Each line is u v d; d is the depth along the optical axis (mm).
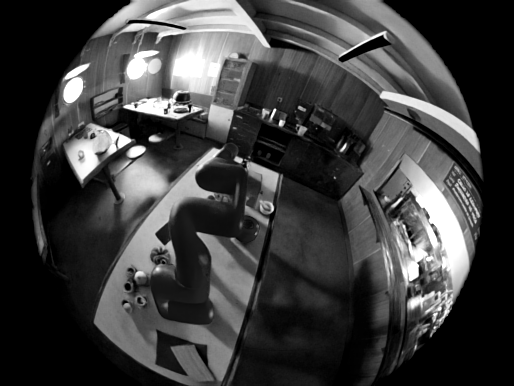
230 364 276
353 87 1727
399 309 489
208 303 298
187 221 269
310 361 629
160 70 1952
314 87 1986
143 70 1512
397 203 1389
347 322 1033
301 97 2181
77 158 571
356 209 2118
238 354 325
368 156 2161
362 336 670
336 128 2367
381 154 1789
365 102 1817
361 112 1977
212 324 423
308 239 1885
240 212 310
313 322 1039
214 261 656
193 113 1919
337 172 2367
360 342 615
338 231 2190
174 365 172
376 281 1076
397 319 408
